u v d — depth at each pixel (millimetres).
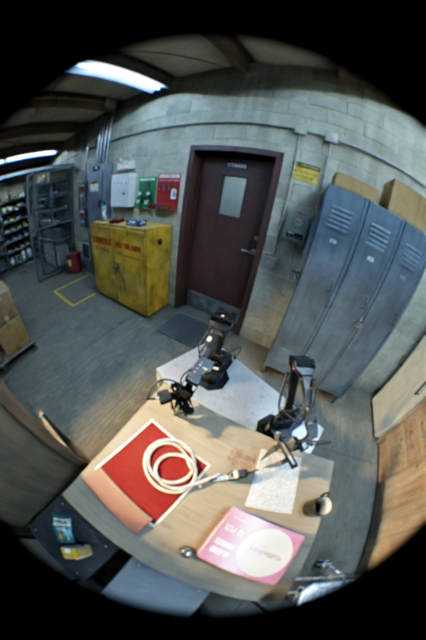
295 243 1640
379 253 967
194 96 1129
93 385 1578
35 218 2188
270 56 482
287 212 1525
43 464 502
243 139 1297
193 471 588
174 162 1696
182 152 1595
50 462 543
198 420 783
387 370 1667
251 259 2090
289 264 1706
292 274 1749
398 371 1465
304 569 495
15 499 305
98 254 2298
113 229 1954
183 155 1613
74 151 2100
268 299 2057
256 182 1624
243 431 765
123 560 517
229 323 848
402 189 677
